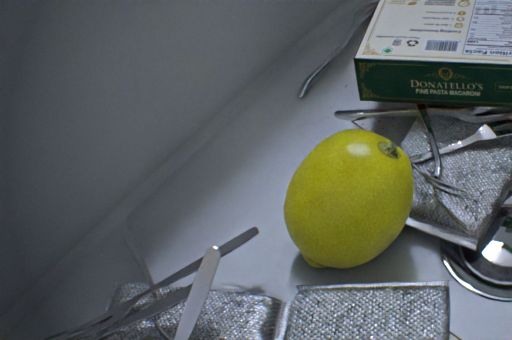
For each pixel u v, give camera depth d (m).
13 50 0.431
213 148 0.587
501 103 0.537
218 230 0.532
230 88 0.608
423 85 0.542
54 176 0.488
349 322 0.394
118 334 0.454
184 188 0.561
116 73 0.505
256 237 0.526
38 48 0.445
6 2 0.416
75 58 0.472
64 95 0.474
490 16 0.563
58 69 0.463
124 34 0.499
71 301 0.498
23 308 0.494
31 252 0.491
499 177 0.521
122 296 0.474
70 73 0.472
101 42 0.485
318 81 0.632
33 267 0.496
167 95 0.552
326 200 0.453
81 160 0.503
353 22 0.664
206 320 0.458
